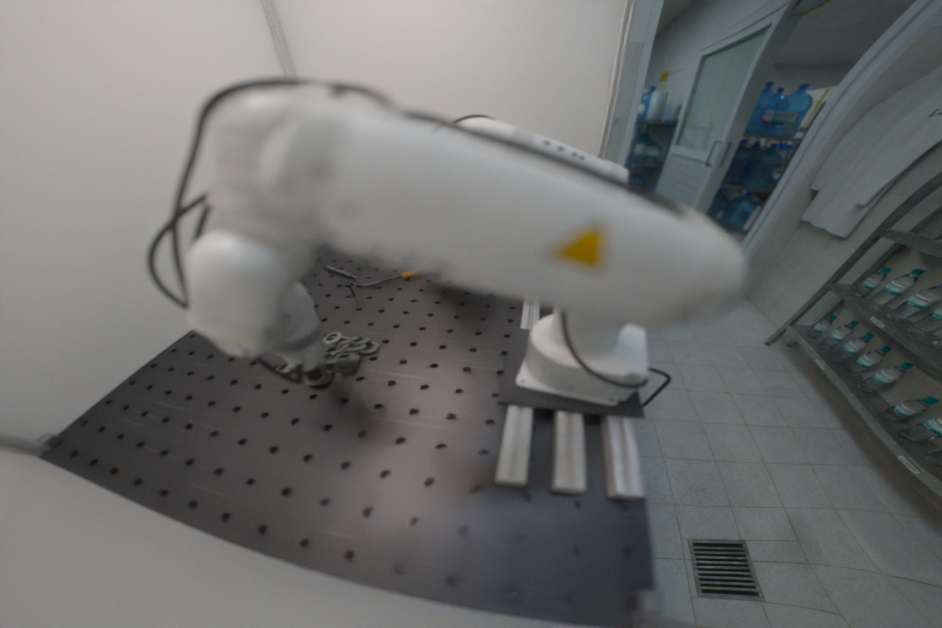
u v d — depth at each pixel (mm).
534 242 120
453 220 113
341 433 373
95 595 90
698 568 761
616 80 555
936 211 822
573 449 318
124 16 341
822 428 1063
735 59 1848
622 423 343
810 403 1175
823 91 3290
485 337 525
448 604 218
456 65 595
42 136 298
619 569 235
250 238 210
